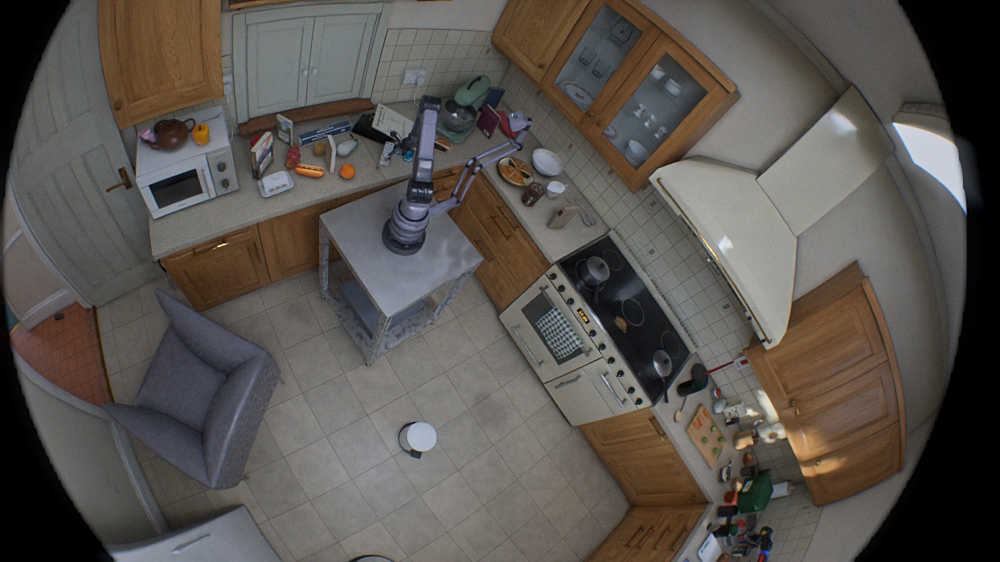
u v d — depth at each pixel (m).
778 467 1.653
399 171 1.918
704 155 1.699
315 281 2.328
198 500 1.266
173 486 1.226
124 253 1.429
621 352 1.845
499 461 2.146
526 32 1.933
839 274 1.211
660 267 2.137
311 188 1.647
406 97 2.239
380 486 1.797
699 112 1.376
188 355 1.343
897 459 0.631
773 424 1.678
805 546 0.916
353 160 1.837
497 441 2.220
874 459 0.817
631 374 1.821
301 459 1.702
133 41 0.642
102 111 0.813
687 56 1.312
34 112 0.398
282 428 1.753
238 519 1.141
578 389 2.196
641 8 1.352
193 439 1.065
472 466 2.068
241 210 1.433
